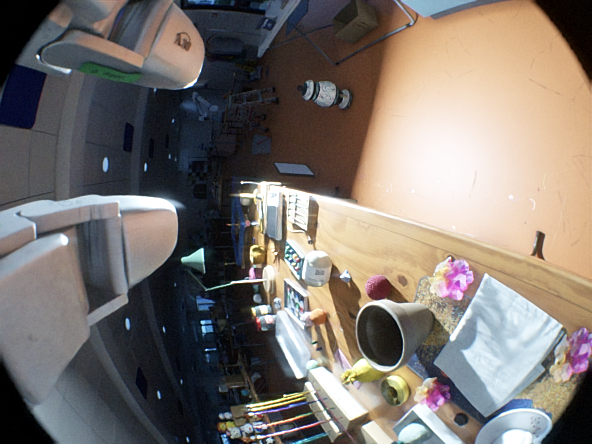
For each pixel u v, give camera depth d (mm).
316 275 570
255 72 4553
